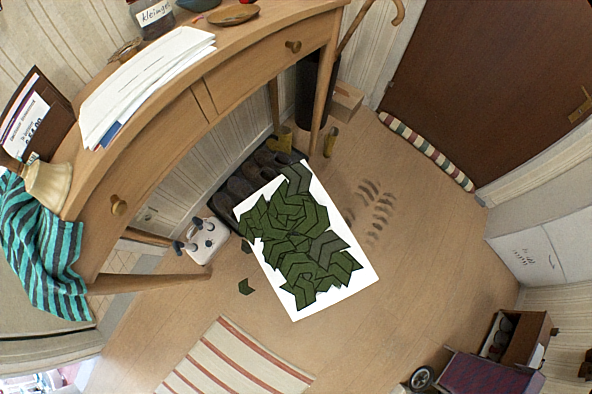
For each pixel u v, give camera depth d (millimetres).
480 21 327
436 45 582
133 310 790
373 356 743
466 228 946
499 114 566
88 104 174
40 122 118
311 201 416
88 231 192
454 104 751
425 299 828
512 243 686
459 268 870
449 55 573
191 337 771
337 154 1089
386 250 920
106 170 174
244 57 269
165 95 192
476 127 732
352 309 832
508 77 403
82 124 162
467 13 344
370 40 802
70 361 369
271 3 273
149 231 723
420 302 825
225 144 855
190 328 787
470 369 410
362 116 1185
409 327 784
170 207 773
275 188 450
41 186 107
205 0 234
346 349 765
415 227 956
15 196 84
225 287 864
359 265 372
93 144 154
